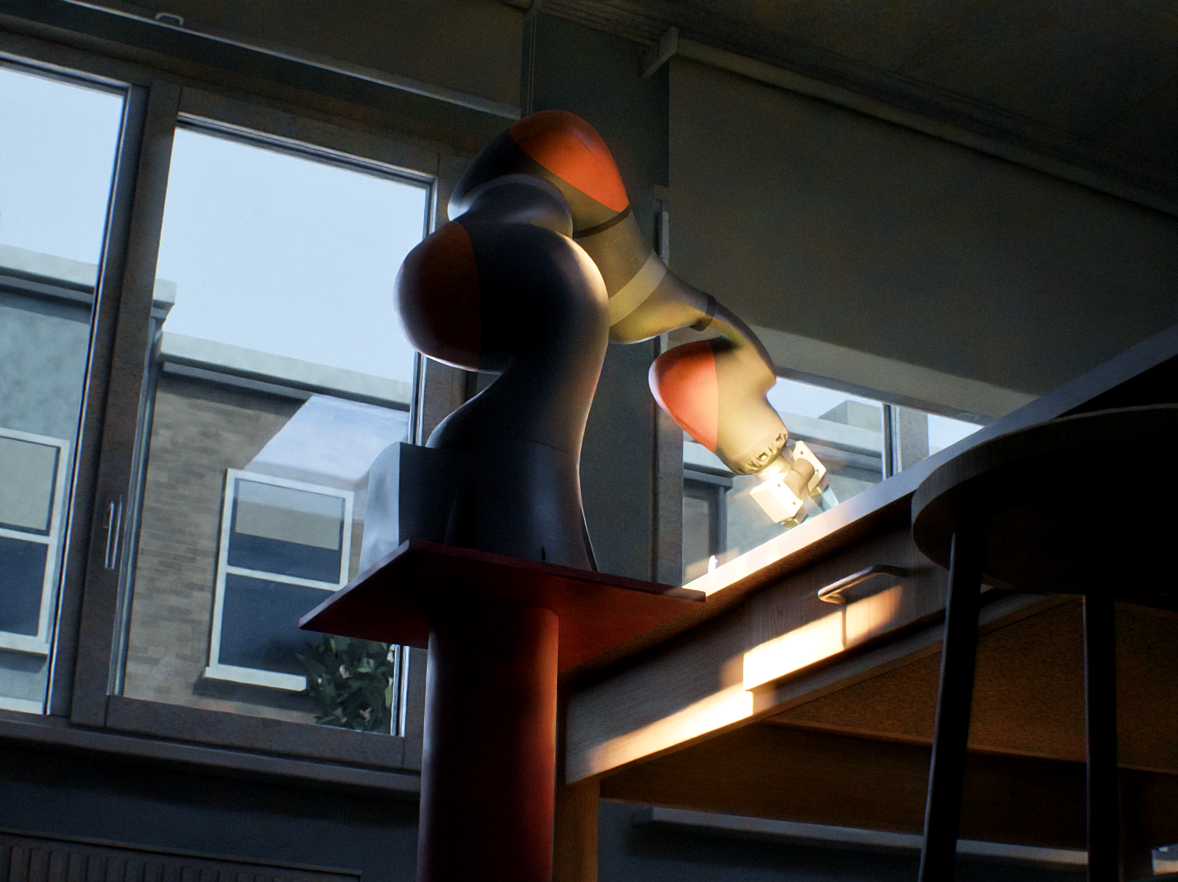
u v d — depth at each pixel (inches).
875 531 78.98
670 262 157.90
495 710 74.80
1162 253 187.08
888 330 166.48
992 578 52.62
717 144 164.60
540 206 89.15
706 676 91.17
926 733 89.47
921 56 176.22
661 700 94.90
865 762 114.87
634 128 166.36
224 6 146.22
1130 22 169.38
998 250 176.16
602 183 97.16
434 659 76.88
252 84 151.45
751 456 102.82
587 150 96.56
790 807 111.43
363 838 134.43
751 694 86.99
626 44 169.08
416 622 80.15
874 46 175.09
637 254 99.00
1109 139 188.94
